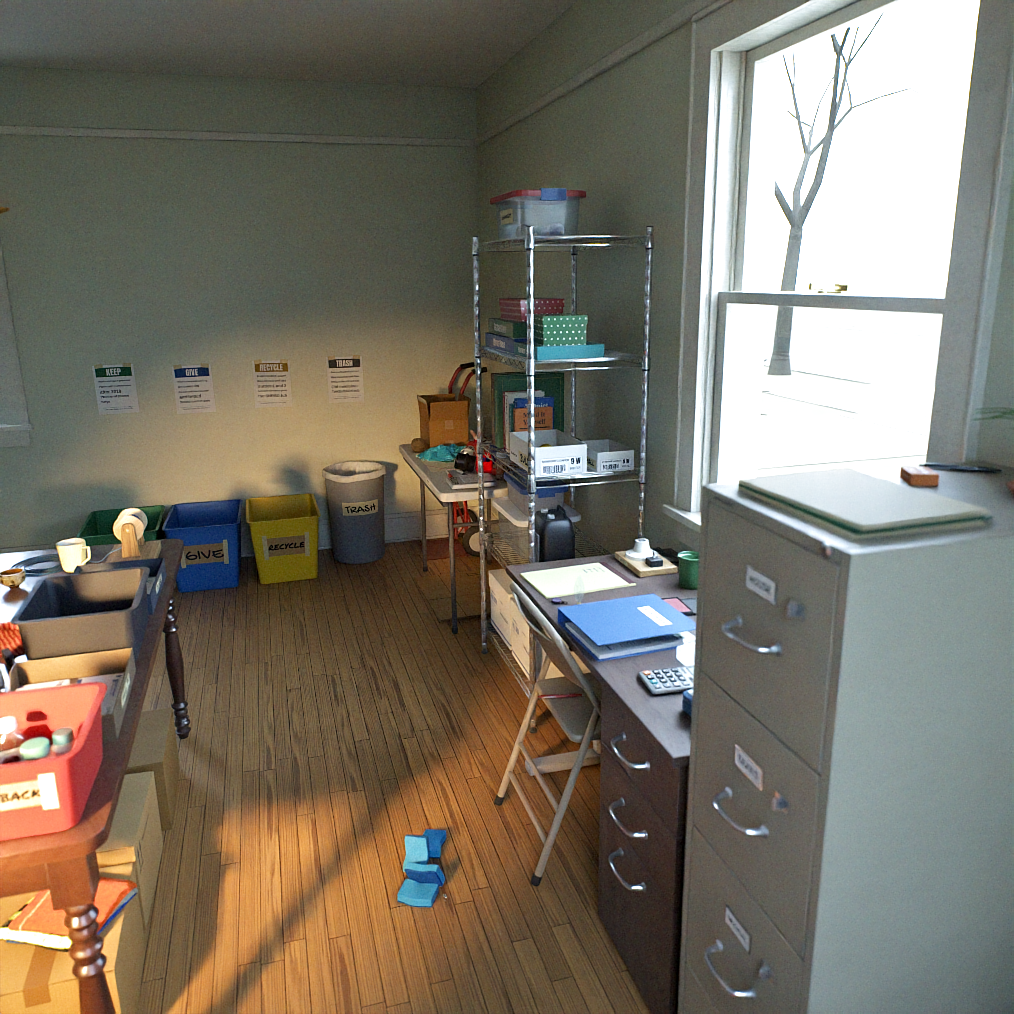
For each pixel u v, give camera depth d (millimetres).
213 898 2366
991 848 1310
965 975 1367
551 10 3554
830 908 1244
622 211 3181
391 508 5480
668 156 2800
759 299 2433
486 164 4917
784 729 1283
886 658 1157
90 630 2026
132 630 2066
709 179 2553
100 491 4964
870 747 1188
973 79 1591
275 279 4949
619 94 3121
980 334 1613
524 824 2665
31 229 4547
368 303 5128
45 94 4418
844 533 1167
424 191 5061
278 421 5149
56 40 3893
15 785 1406
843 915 1255
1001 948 1375
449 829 2646
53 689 1644
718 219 2579
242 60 4296
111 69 4442
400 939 2210
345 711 3375
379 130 4909
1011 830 1313
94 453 4905
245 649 3952
